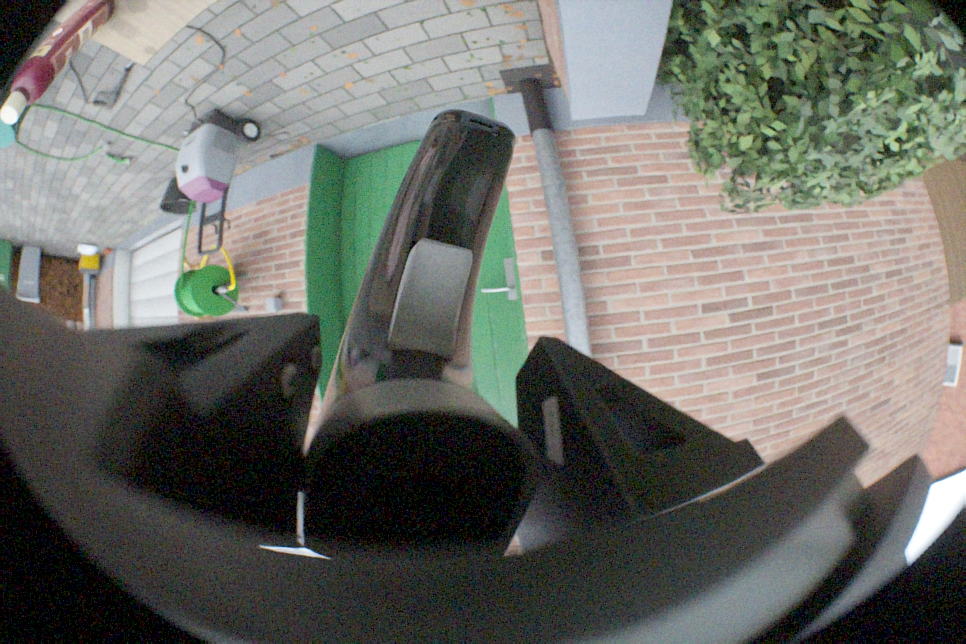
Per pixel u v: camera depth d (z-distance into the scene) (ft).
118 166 3.392
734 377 3.335
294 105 3.856
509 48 3.362
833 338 3.036
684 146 3.854
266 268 4.976
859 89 0.527
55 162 1.862
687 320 3.580
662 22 1.538
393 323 0.255
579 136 4.164
